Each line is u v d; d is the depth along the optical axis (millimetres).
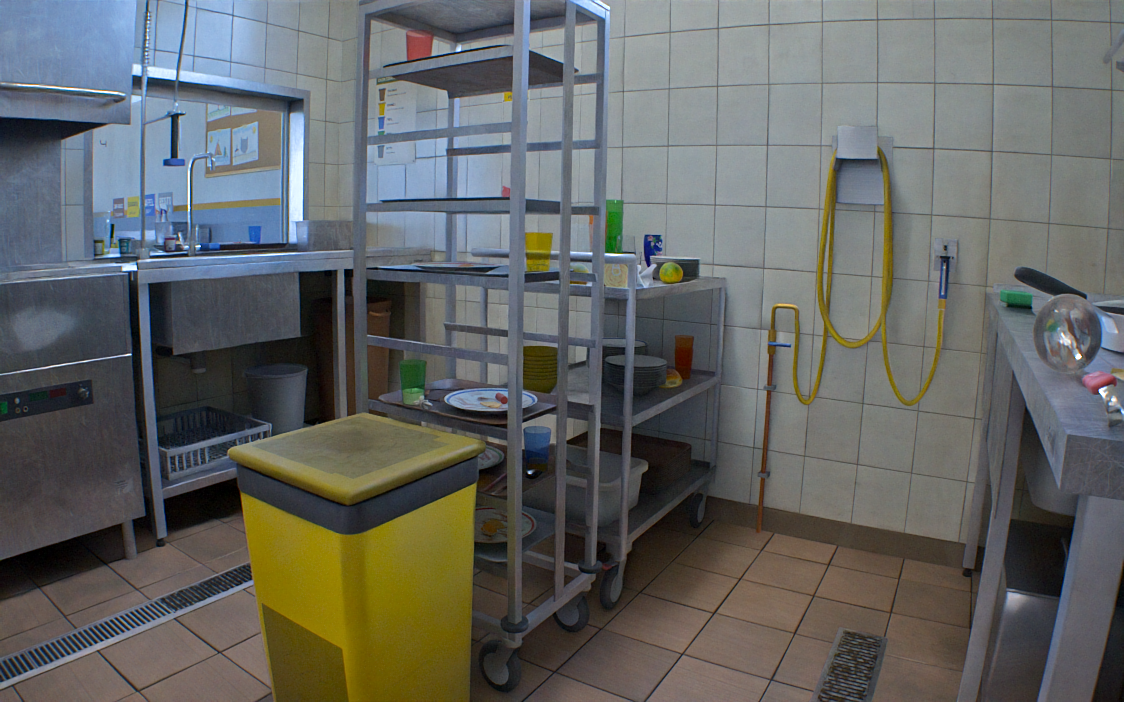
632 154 2814
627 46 2771
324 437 1435
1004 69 2062
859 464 2470
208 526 2491
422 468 1301
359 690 1231
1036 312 1549
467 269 1719
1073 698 474
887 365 2305
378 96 3500
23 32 1634
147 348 2190
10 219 2176
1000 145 2102
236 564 2219
